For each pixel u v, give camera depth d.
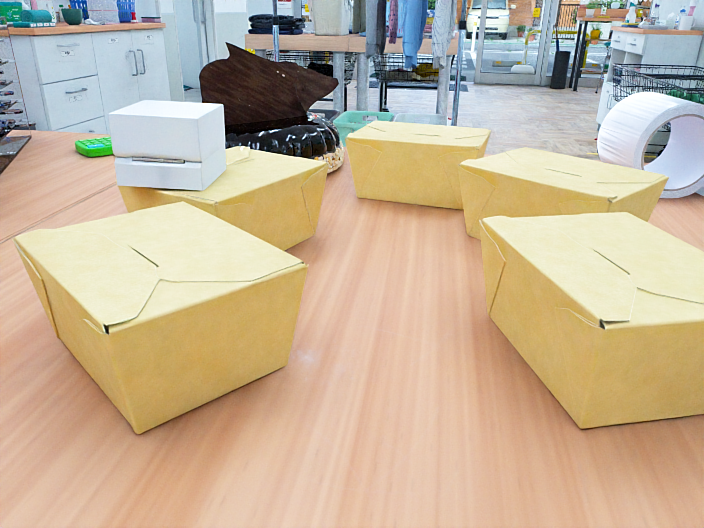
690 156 0.629
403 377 0.305
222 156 0.429
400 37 3.922
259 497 0.229
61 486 0.232
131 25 3.413
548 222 0.346
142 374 0.244
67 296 0.255
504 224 0.337
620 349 0.240
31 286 0.395
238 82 0.625
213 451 0.252
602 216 0.355
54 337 0.335
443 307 0.377
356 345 0.333
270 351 0.295
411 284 0.408
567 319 0.258
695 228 0.525
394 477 0.240
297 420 0.272
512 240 0.315
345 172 0.683
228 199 0.378
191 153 0.378
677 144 0.654
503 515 0.223
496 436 0.264
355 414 0.276
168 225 0.328
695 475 0.244
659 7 4.778
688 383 0.262
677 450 0.257
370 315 0.366
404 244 0.477
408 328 0.352
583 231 0.331
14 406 0.278
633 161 0.590
